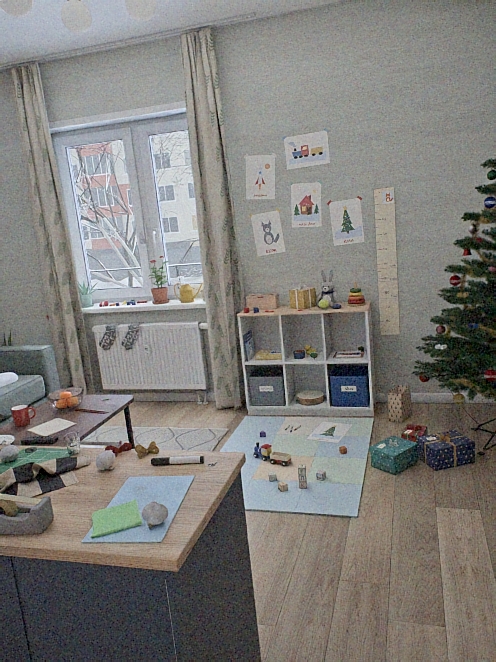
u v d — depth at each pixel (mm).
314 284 3968
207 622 1174
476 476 2874
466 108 3451
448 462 2977
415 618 1968
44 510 1161
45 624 1148
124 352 4428
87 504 1246
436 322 3111
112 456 1402
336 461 3161
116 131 4306
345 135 3680
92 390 4562
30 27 3427
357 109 3623
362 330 3908
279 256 3992
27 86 4079
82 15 2316
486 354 2963
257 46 3706
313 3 3490
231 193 3819
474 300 2877
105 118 4113
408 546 2363
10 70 4239
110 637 1107
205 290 3985
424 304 3789
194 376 4298
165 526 1121
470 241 2889
